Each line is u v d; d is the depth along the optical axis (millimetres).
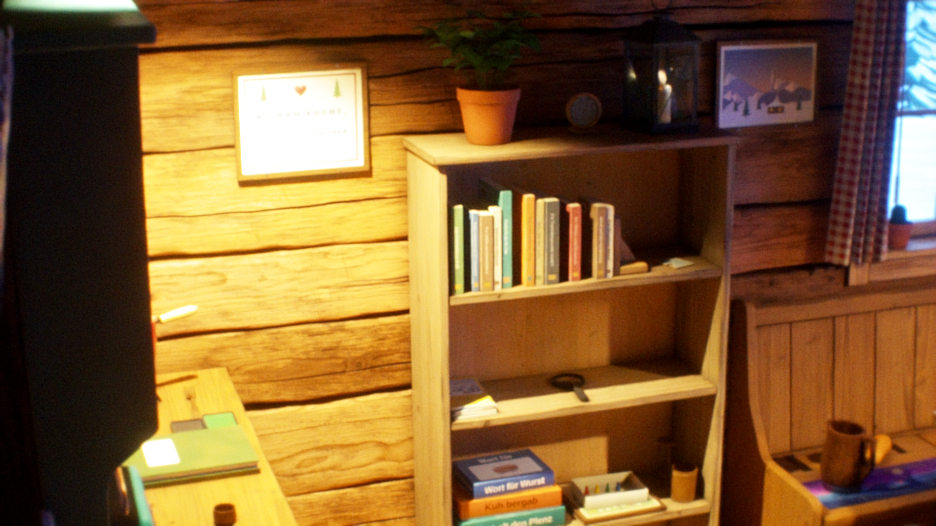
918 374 3990
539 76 3429
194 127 3184
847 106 3631
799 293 3856
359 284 3416
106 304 2012
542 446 3683
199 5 3116
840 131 3764
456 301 3218
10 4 2358
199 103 3175
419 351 3416
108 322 2019
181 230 3235
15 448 1899
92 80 1924
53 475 2049
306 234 3337
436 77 3344
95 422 2051
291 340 3396
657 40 3276
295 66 3208
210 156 3211
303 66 3214
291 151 3263
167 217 3217
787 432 3867
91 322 2011
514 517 3436
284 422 3447
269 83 3205
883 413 3968
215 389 3186
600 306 3633
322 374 3445
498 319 3545
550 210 3250
